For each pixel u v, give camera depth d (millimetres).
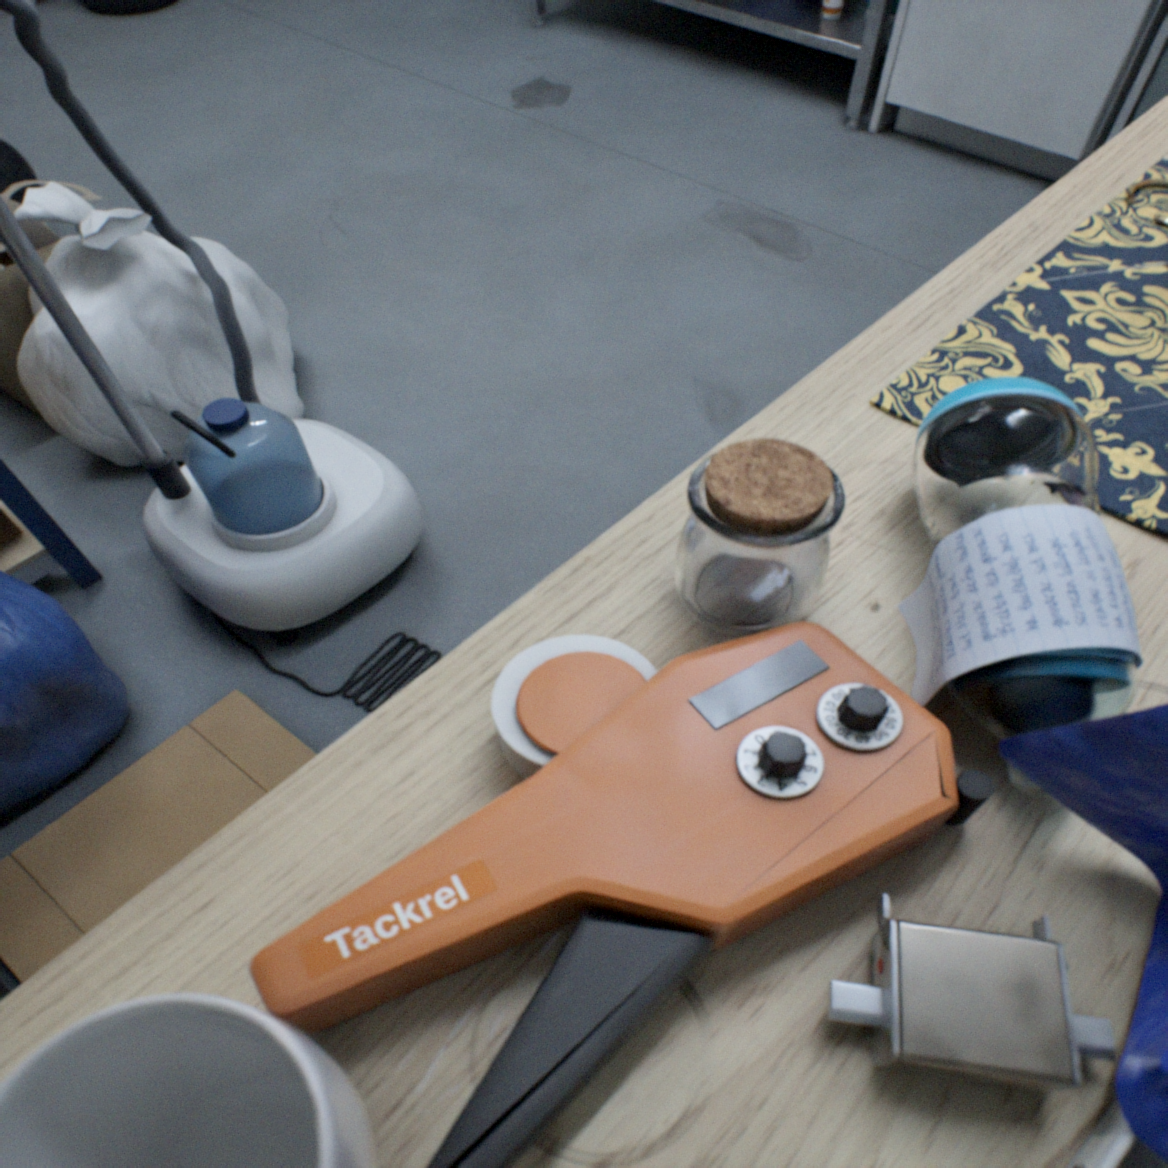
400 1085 303
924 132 2241
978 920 329
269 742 1287
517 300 1915
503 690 353
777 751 311
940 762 322
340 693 1357
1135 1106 266
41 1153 236
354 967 287
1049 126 1971
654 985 288
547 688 348
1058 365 498
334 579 1318
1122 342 511
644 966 292
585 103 2416
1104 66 1830
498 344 1831
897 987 290
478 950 307
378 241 2061
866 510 447
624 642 405
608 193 2151
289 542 1286
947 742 328
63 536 1399
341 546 1309
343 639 1415
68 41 2743
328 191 2194
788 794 314
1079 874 338
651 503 454
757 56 2548
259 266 2017
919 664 390
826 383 502
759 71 2495
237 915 338
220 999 229
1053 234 580
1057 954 294
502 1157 263
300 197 2182
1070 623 326
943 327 528
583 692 346
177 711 1347
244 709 1320
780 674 345
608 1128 294
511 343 1832
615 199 2135
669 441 1652
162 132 2392
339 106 2448
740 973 321
